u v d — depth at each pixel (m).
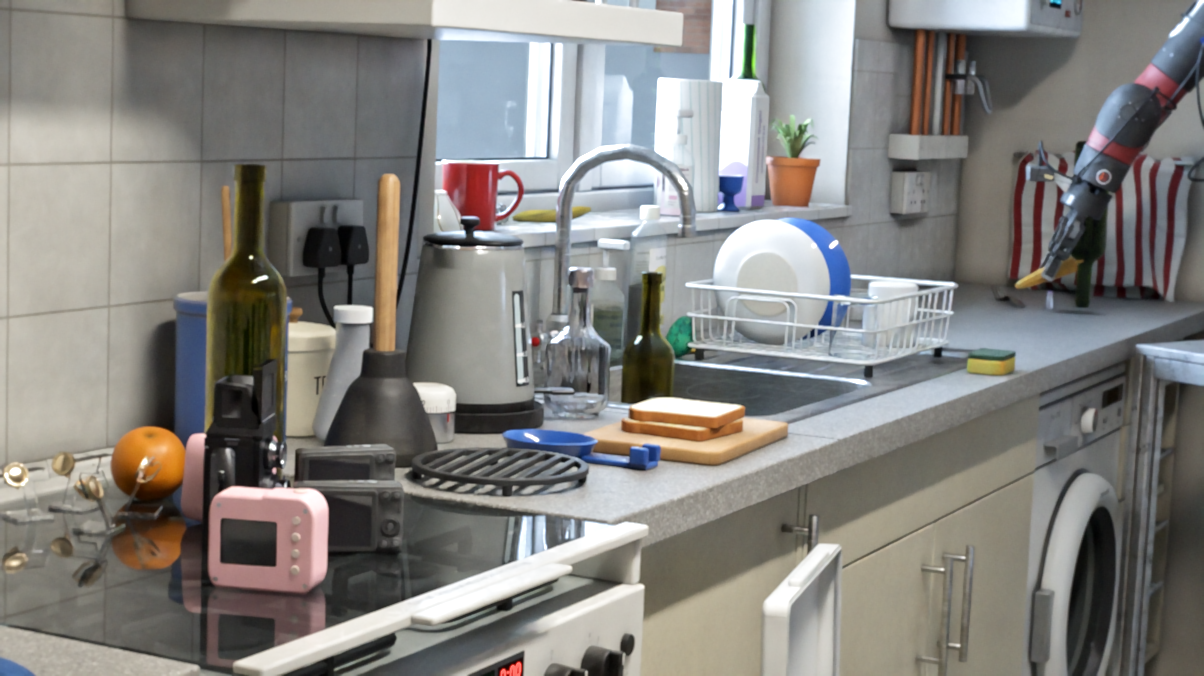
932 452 2.940
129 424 2.271
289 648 1.477
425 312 2.453
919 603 2.951
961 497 3.079
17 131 2.080
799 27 4.127
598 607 1.872
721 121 3.663
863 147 4.163
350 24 2.082
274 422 1.811
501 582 1.702
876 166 4.239
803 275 3.159
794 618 2.150
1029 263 4.600
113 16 2.188
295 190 2.499
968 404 2.939
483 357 2.436
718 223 3.553
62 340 2.165
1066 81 4.598
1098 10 4.552
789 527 2.461
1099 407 3.775
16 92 2.073
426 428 2.226
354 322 2.302
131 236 2.245
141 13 2.195
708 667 2.314
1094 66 4.567
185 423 2.232
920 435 2.766
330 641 1.500
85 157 2.170
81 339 2.191
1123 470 3.967
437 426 2.346
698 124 3.619
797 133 3.927
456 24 2.072
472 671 1.682
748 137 3.759
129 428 2.272
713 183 3.653
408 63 2.689
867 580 2.750
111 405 2.242
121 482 1.964
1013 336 3.678
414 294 2.753
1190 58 3.606
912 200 4.349
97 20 2.167
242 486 1.772
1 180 2.066
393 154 2.678
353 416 2.204
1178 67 3.614
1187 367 3.659
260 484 1.779
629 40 2.403
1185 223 4.453
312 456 1.940
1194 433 4.537
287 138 2.475
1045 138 4.630
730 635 2.361
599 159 2.918
